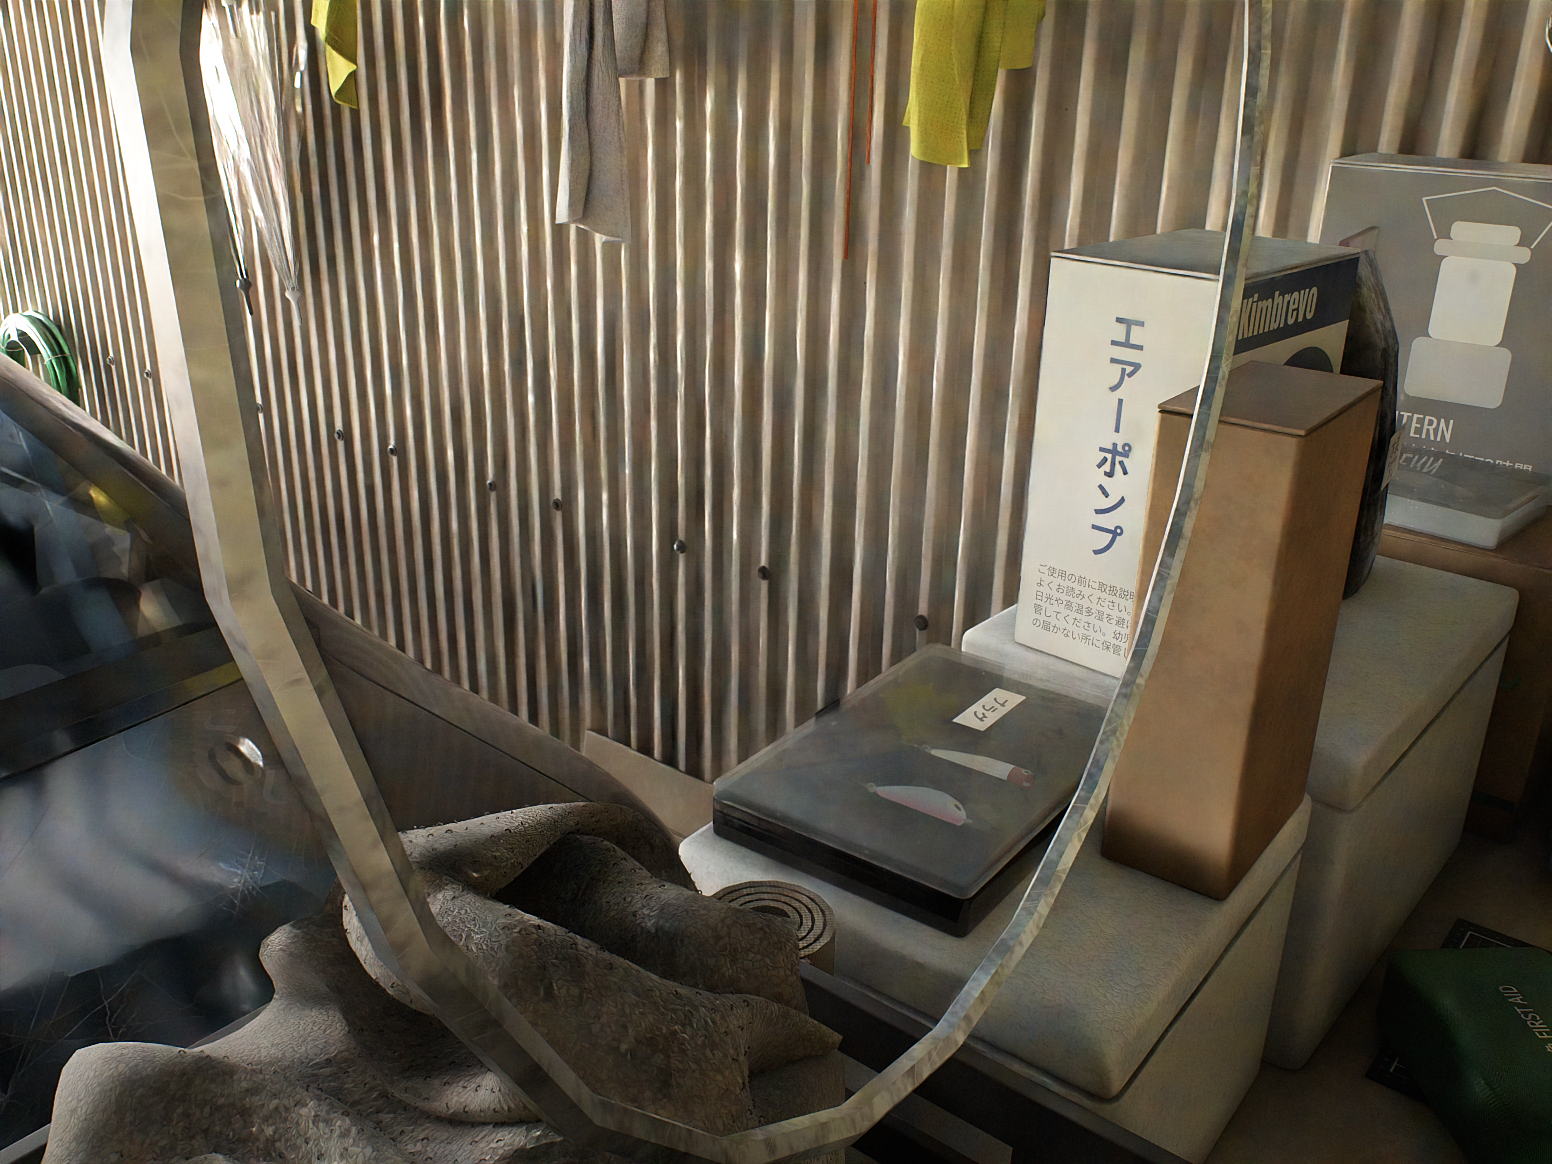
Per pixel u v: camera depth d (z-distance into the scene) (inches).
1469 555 46.65
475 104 96.12
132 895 47.87
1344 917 36.54
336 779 5.91
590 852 21.71
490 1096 18.01
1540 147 56.95
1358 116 60.93
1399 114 59.34
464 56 96.38
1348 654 39.61
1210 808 29.17
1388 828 38.00
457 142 98.60
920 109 65.84
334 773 5.90
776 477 88.39
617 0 80.08
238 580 5.36
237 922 46.91
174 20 4.73
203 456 5.17
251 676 5.62
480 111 96.38
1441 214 50.58
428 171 102.27
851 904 29.29
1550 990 36.56
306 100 109.31
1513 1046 34.46
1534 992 36.47
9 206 147.43
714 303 87.27
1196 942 28.48
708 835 31.66
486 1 93.51
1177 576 16.52
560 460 100.90
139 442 142.54
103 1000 42.81
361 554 122.21
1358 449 29.43
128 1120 17.51
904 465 81.50
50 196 141.02
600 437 98.41
